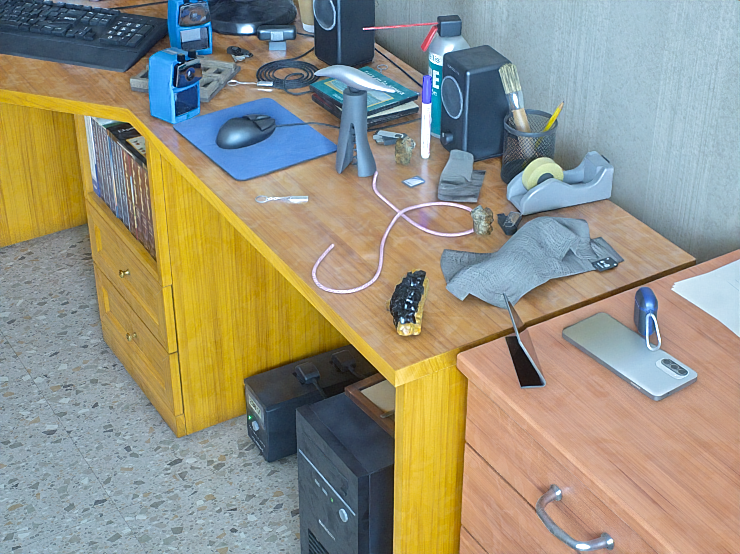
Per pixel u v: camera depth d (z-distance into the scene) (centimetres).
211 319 263.4
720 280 186.8
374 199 209.4
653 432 160.6
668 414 163.3
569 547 165.3
